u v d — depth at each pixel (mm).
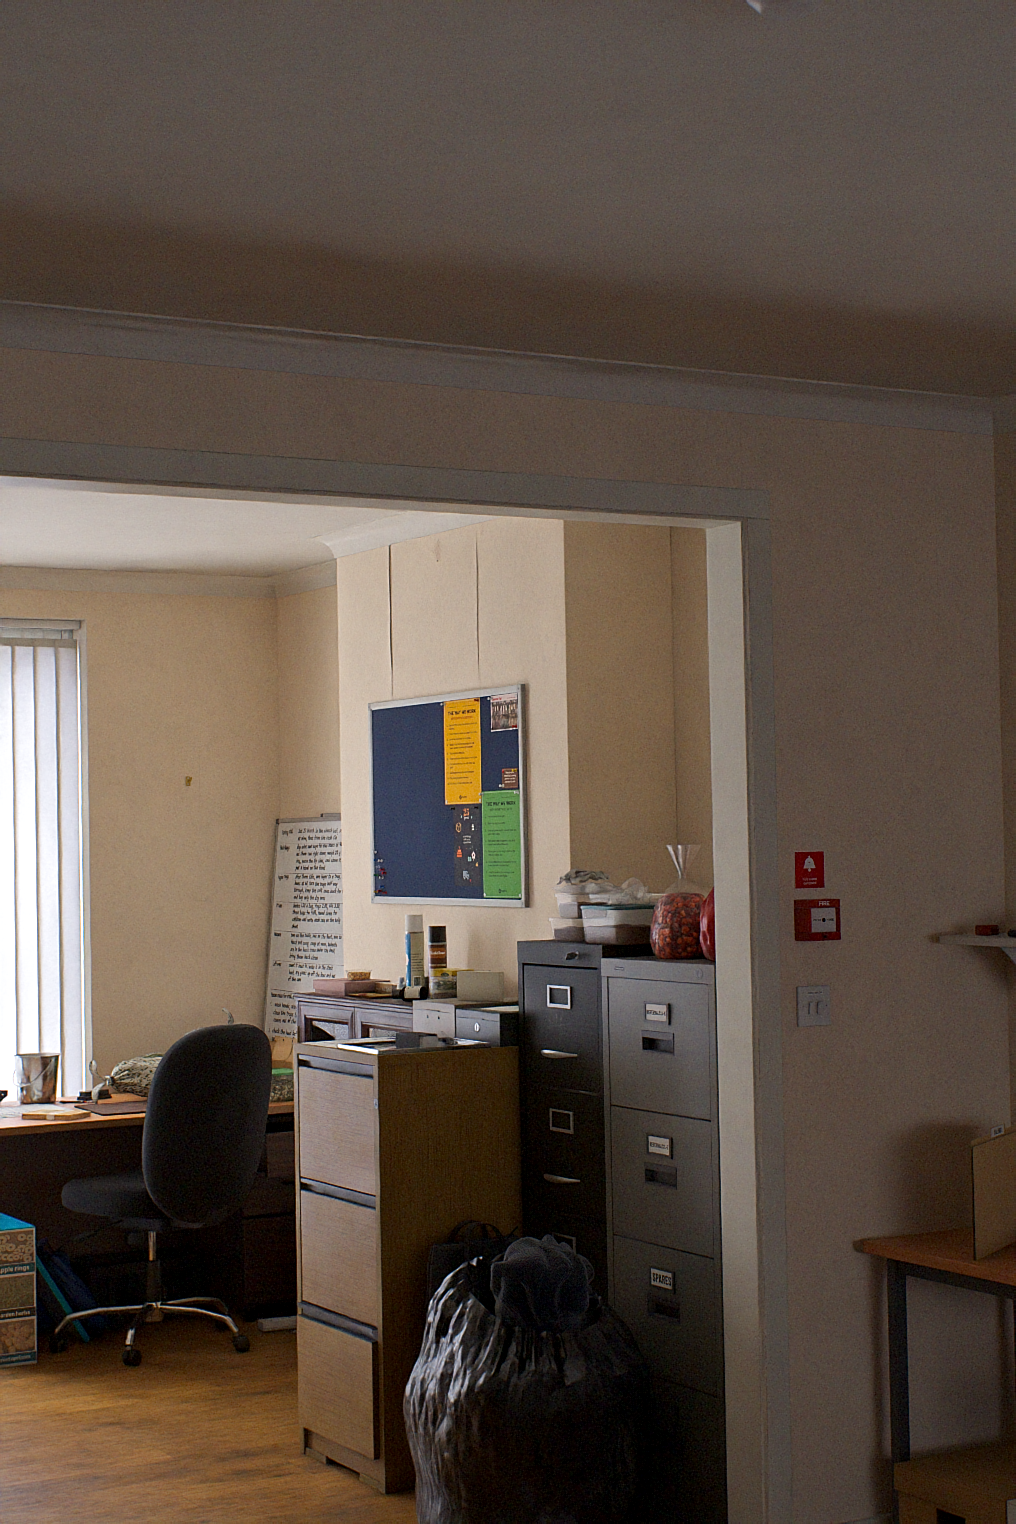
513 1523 5191
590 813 6412
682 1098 5441
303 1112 6257
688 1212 5421
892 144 3370
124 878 8443
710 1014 5344
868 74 3056
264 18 2806
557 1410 5173
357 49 2922
